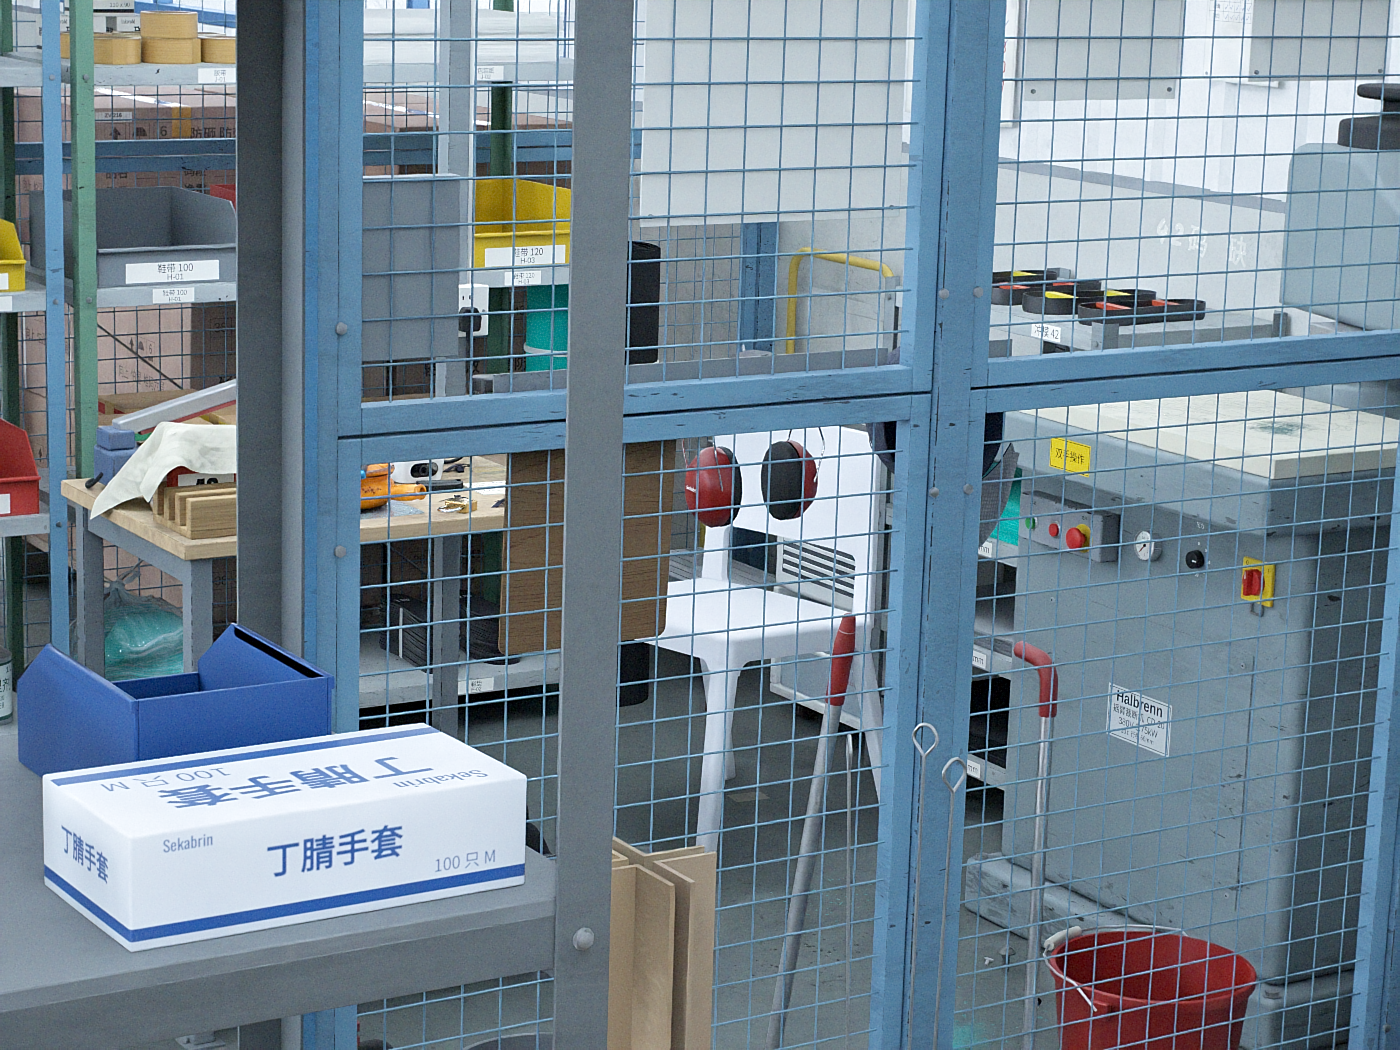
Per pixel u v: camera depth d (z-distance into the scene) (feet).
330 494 10.688
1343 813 15.595
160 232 20.323
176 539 14.714
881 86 11.706
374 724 21.072
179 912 5.248
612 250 5.339
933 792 12.416
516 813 5.583
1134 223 19.721
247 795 5.417
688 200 11.347
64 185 23.092
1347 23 12.909
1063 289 19.167
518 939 5.537
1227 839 15.782
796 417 11.721
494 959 5.518
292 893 5.360
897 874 12.444
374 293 10.735
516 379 11.146
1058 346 20.439
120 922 5.239
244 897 5.310
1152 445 15.201
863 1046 15.541
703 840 17.985
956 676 12.400
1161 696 16.135
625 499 11.579
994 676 20.924
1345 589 13.536
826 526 18.820
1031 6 12.009
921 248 11.875
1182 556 15.905
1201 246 19.185
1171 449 15.079
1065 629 16.788
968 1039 15.666
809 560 20.963
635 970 6.901
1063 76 12.162
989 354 12.285
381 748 5.727
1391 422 15.552
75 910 5.417
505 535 11.336
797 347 23.232
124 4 19.771
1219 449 14.775
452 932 5.460
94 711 5.877
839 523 18.730
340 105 10.447
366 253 10.687
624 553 11.639
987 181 11.980
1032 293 18.803
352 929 5.363
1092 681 16.624
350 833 5.400
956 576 12.254
